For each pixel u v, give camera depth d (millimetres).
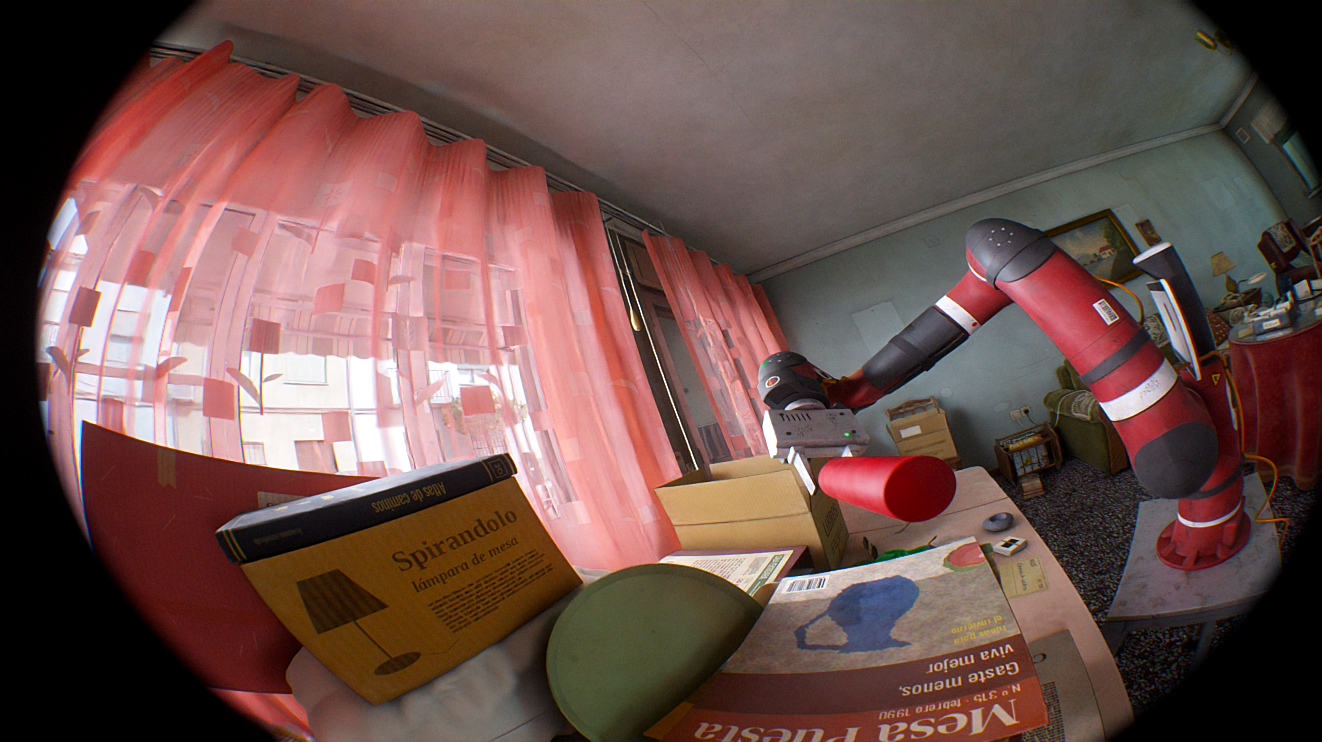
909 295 2571
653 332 1727
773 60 952
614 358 1112
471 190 825
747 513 716
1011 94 1074
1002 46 729
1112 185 1605
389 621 104
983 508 666
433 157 840
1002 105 1183
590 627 187
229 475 141
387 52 489
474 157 873
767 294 3137
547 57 764
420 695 67
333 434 370
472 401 624
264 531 83
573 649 159
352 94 516
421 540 164
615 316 1183
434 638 116
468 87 778
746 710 108
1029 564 348
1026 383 2046
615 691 134
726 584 300
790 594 285
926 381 2439
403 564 142
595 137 1224
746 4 664
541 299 930
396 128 636
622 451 1017
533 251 984
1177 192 1145
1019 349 2105
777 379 496
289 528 98
